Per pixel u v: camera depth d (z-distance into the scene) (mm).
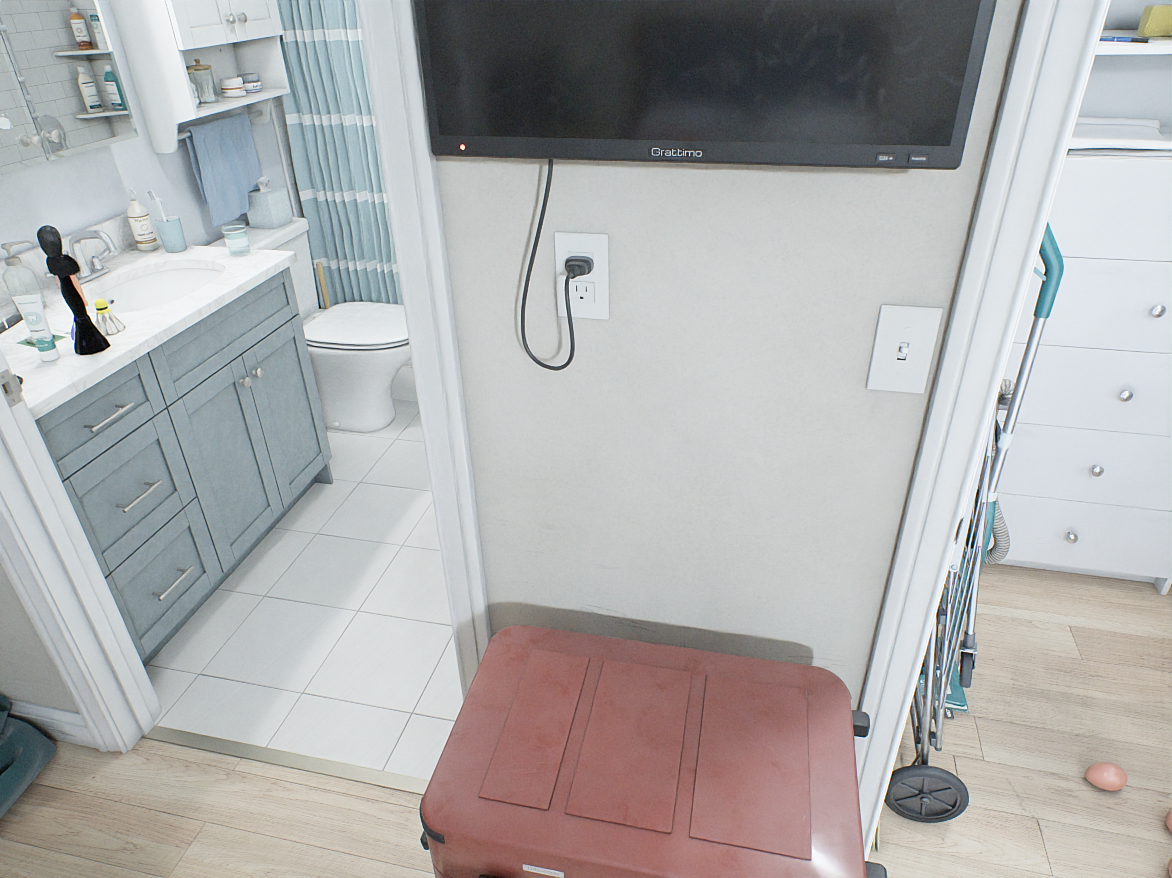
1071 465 2144
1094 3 754
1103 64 2014
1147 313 1905
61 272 1719
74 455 1753
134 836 1732
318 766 1866
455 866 975
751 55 755
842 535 1134
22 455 1546
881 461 1060
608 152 832
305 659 2158
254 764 1879
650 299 1017
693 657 1164
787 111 772
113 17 2380
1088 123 1943
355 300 3519
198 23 2441
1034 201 852
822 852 909
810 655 1265
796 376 1025
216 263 2386
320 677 2103
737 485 1132
